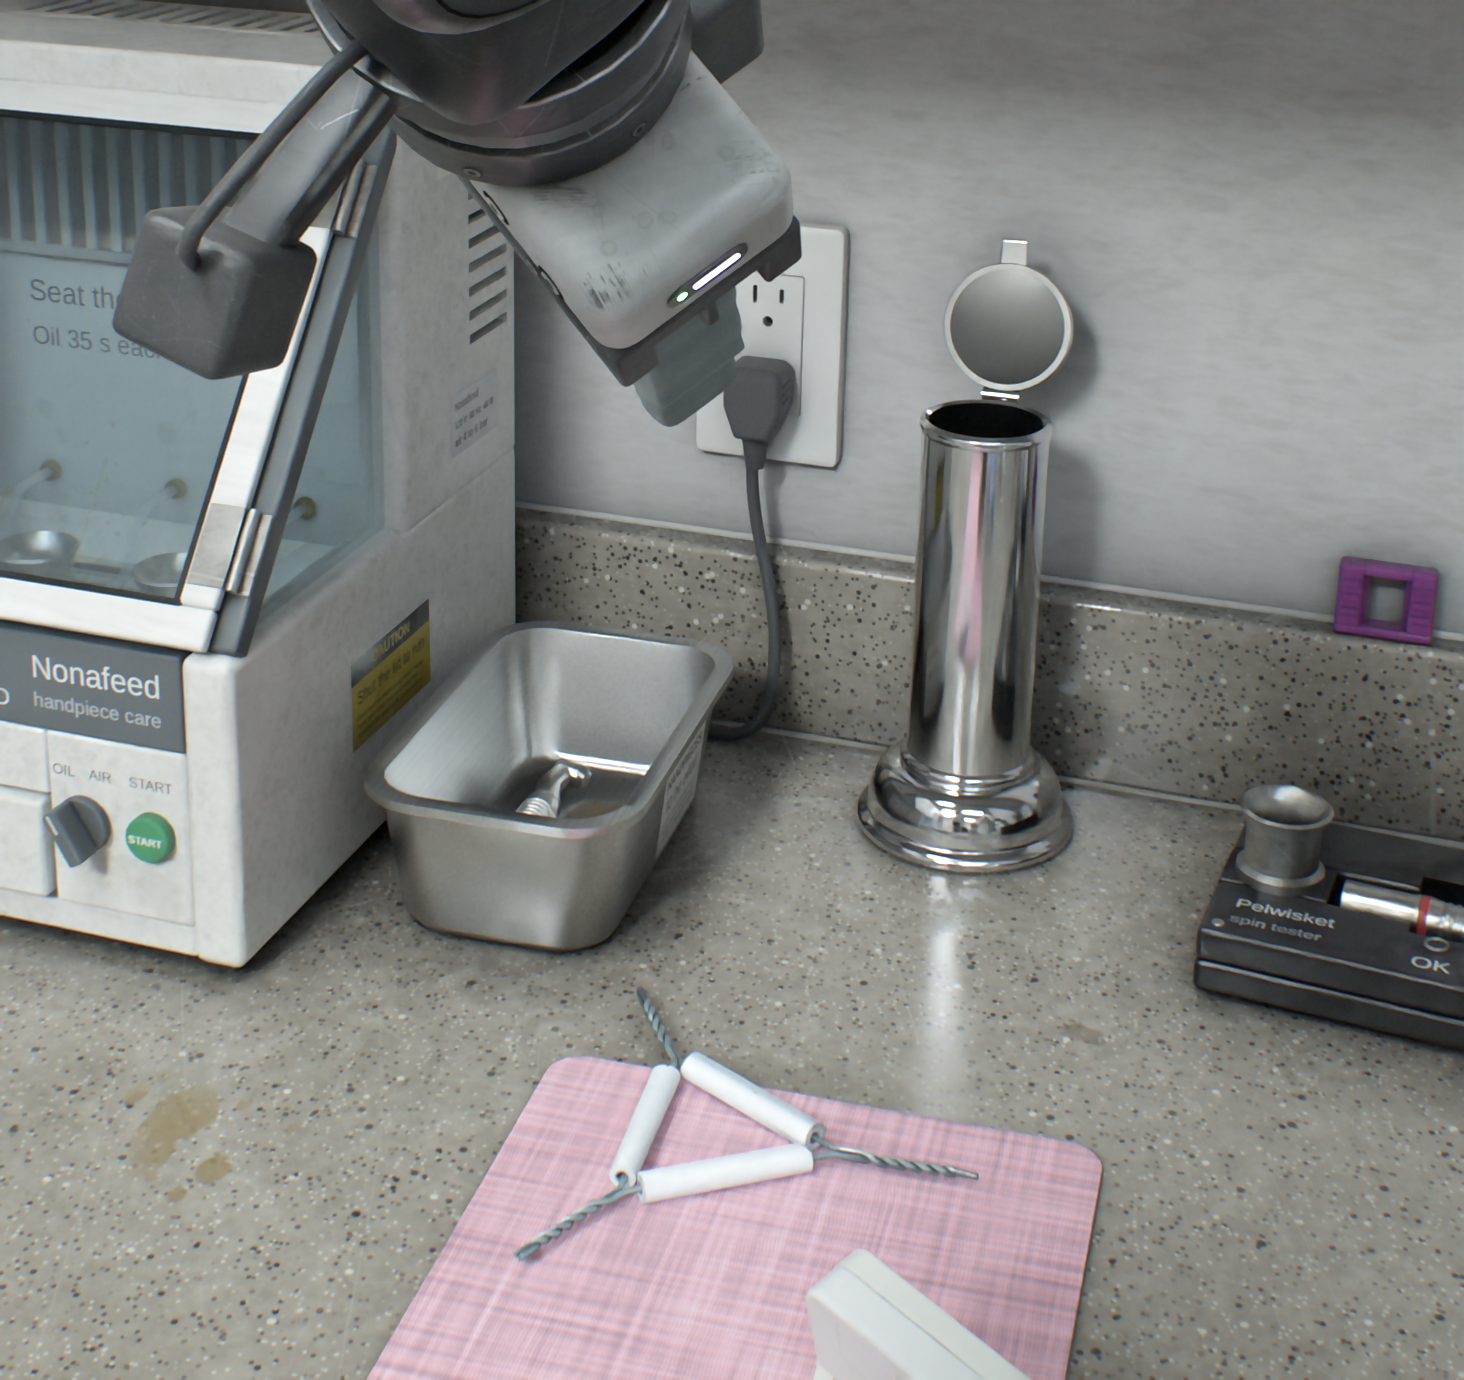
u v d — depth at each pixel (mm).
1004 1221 771
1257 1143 818
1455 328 987
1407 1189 796
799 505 1104
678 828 1026
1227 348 1020
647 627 1125
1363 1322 732
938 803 998
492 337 1063
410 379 983
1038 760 1031
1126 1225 774
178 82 971
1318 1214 782
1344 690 1023
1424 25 958
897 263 1057
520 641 1065
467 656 1037
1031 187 1028
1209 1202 787
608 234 435
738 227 439
